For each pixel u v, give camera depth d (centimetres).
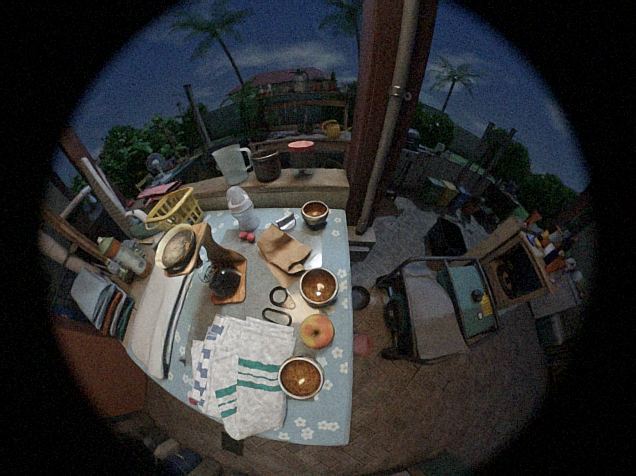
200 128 118.0
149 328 17.0
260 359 16.2
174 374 13.7
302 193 39.1
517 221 36.2
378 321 95.6
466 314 43.7
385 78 13.5
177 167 133.2
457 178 163.1
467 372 54.7
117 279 24.2
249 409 10.4
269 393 13.1
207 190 38.3
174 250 14.2
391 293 97.6
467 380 49.9
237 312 24.3
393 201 183.2
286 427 11.7
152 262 30.7
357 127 25.5
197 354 16.8
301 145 30.1
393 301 75.7
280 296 26.8
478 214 183.8
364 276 119.1
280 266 27.9
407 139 108.5
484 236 148.4
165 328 17.1
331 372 18.5
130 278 25.0
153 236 35.8
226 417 8.3
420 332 48.6
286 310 25.2
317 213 38.2
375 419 49.3
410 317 53.3
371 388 65.4
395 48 8.0
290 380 16.1
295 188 37.7
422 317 50.7
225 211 42.6
